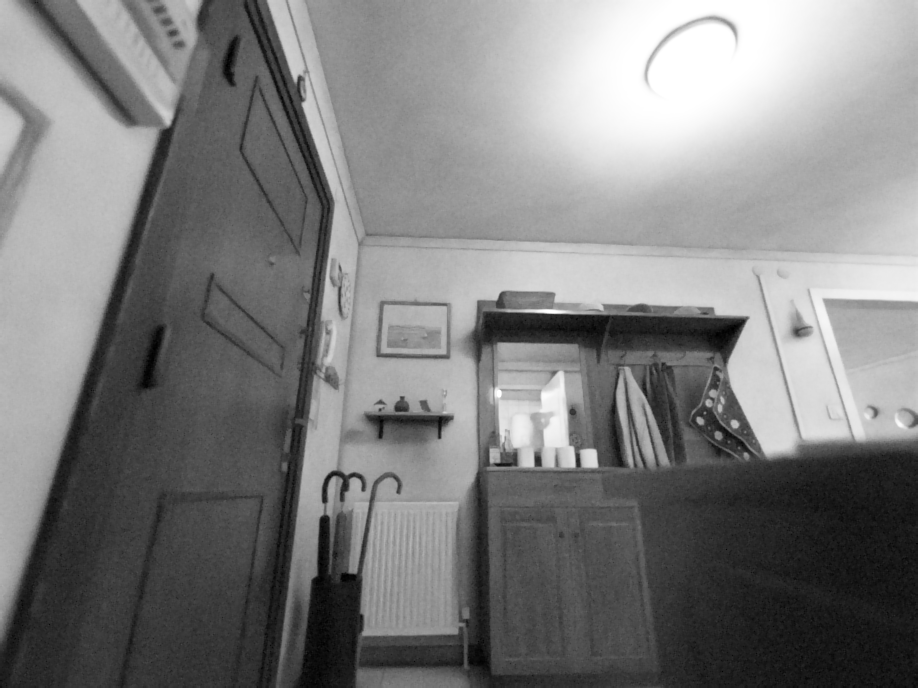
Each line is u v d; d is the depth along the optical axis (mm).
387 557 2098
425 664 2045
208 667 997
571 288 2795
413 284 2732
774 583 354
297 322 1581
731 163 2154
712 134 1978
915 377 5066
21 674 517
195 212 899
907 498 213
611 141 2020
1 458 510
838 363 2720
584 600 1873
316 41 1572
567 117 1890
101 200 652
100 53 603
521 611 1845
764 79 1711
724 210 2518
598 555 1939
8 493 519
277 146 1345
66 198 591
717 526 432
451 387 2520
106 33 586
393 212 2549
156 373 744
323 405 2000
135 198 725
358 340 2582
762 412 2590
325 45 1586
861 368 5692
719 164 2161
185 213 850
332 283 2117
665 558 544
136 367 704
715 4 1446
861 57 1622
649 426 2271
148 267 727
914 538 243
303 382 1646
